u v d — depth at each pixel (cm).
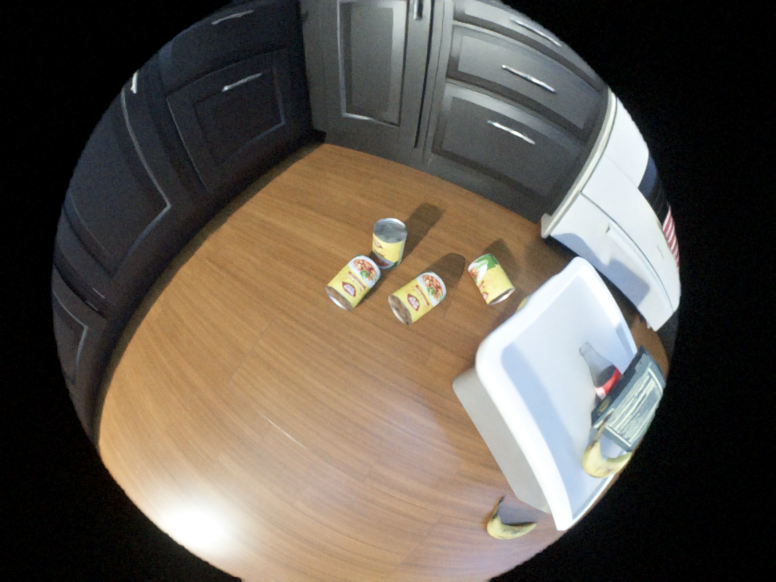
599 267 48.2
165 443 33.4
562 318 28.9
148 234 41.0
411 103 51.5
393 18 30.0
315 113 70.5
